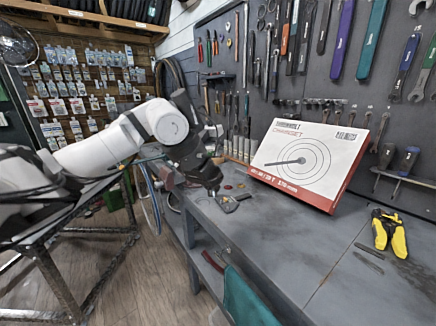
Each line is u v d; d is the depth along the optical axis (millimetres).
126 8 1452
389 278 429
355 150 611
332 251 503
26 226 244
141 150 1406
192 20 1409
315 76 763
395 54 559
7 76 3736
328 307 375
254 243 535
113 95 2054
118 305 1180
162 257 1514
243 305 466
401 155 604
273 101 929
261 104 1034
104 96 1978
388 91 592
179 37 1635
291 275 441
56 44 1666
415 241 530
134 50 2049
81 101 1769
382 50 580
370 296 393
